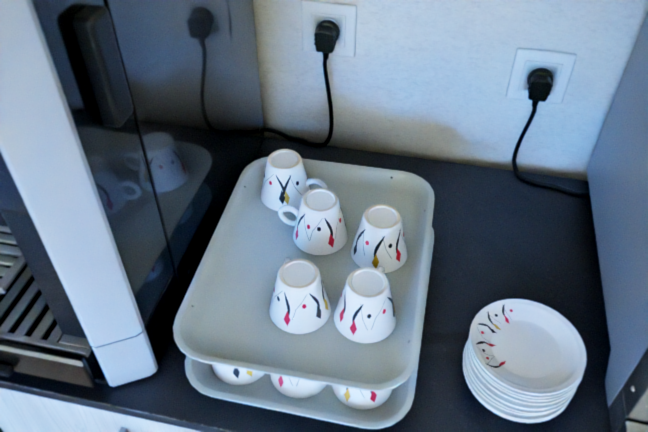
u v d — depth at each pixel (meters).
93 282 0.595
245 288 0.736
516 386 0.637
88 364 0.678
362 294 0.649
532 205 0.943
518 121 0.974
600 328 0.780
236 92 0.862
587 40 0.861
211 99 0.771
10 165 0.484
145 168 0.621
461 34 0.895
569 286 0.829
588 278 0.839
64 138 0.483
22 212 0.532
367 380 0.643
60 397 0.719
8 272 0.665
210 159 0.800
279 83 1.023
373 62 0.958
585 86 0.909
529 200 0.952
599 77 0.894
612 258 0.765
